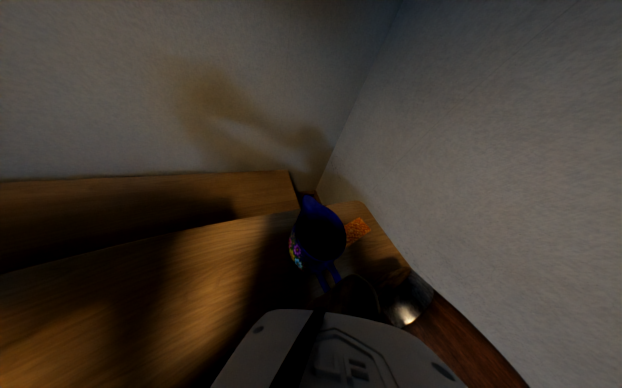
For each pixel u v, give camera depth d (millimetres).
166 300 231
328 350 65
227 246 289
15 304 227
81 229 515
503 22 389
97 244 492
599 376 350
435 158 470
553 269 350
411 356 69
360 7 545
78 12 431
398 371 60
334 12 528
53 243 489
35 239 493
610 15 319
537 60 353
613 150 307
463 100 422
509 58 376
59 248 482
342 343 69
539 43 354
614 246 314
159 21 449
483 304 428
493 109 384
